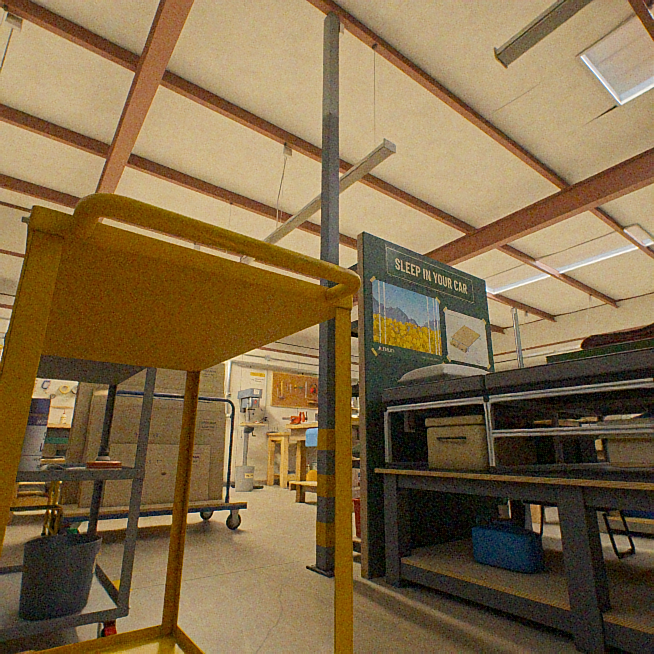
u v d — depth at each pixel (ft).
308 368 27.901
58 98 13.642
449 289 9.582
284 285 2.090
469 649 4.297
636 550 6.871
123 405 10.564
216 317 2.482
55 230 1.529
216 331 2.776
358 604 5.546
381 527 6.947
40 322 1.449
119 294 2.124
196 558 7.826
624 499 4.192
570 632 4.372
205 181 18.024
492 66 12.381
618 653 4.218
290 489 16.443
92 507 5.957
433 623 4.946
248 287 2.020
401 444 7.631
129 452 10.233
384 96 13.488
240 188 18.433
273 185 18.097
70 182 18.033
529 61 12.210
